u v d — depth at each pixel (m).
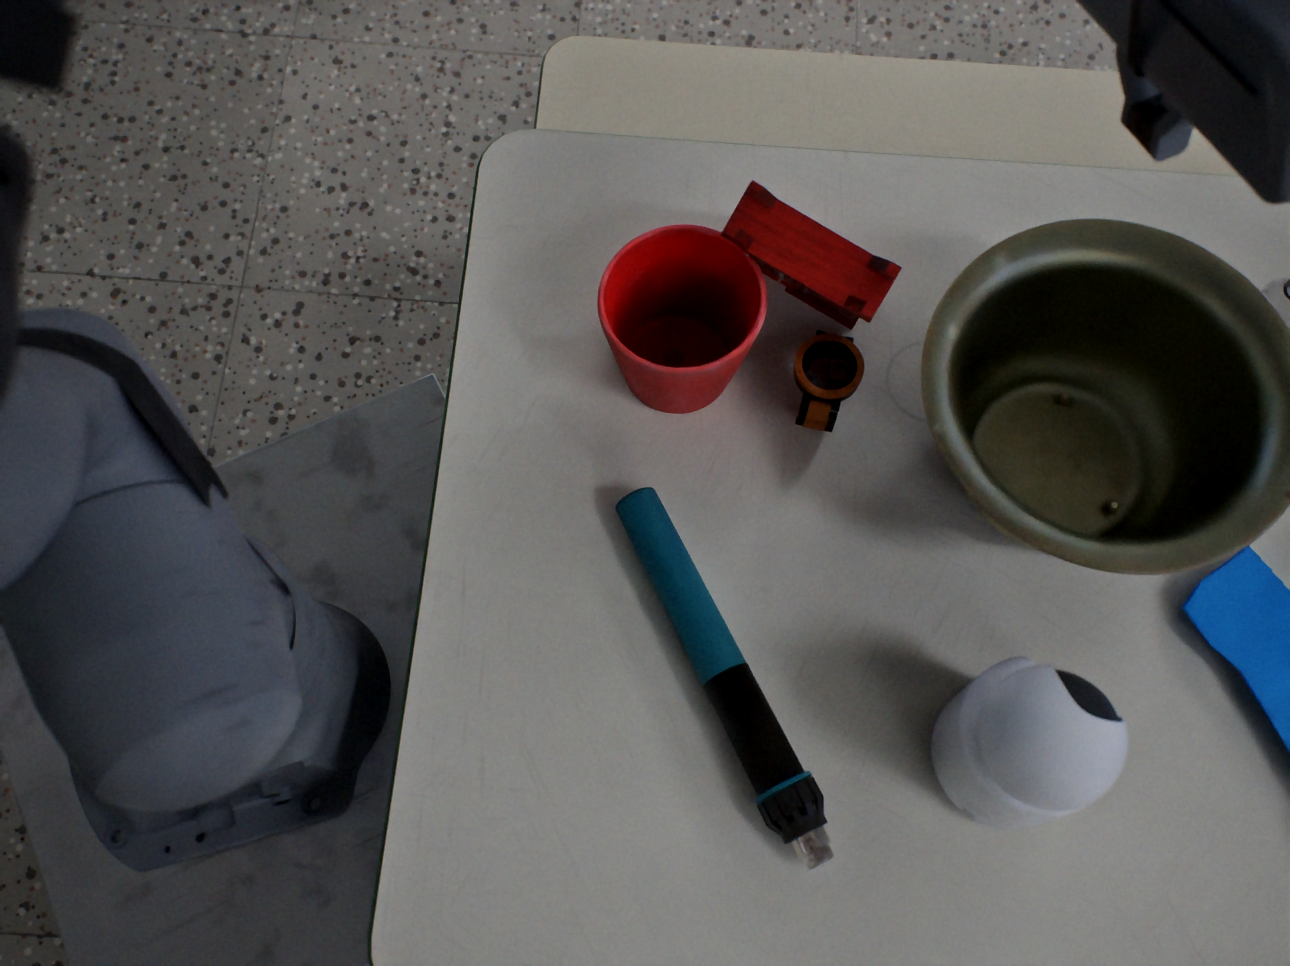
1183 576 0.835
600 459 0.854
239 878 0.866
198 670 0.533
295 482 0.968
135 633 0.529
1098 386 0.860
